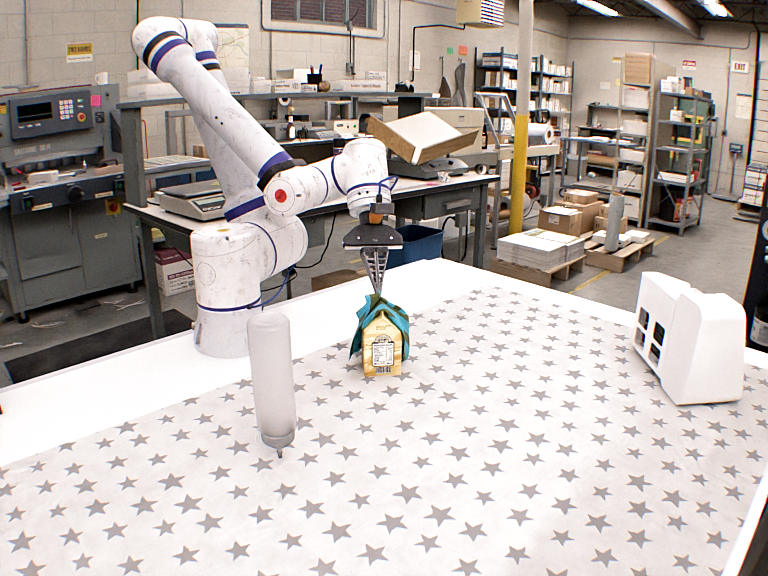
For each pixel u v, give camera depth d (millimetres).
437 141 2874
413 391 1134
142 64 4513
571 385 1153
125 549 670
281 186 1143
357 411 1059
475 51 7891
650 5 5996
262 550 702
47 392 1055
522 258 3974
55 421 955
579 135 9659
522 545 717
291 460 905
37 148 3139
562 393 1121
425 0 6908
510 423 1019
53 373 1143
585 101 10041
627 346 1332
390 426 1011
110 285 3556
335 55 6111
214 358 1255
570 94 9374
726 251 5034
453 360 1268
